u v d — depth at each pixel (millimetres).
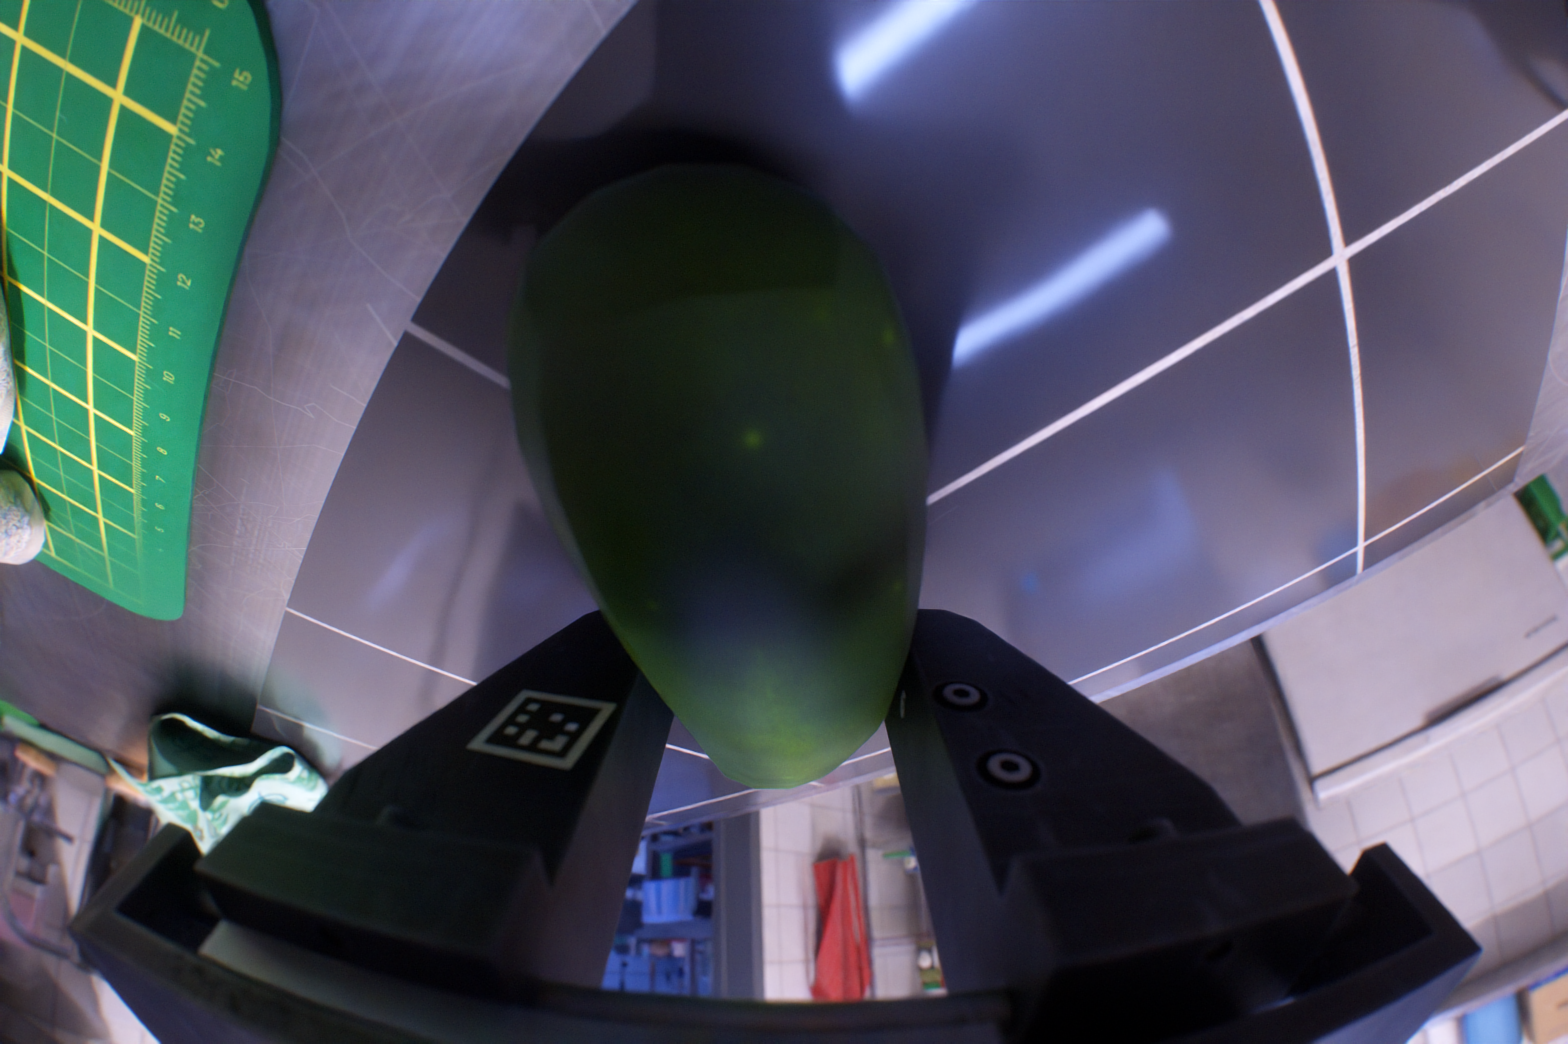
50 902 574
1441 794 1230
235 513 118
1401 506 129
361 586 142
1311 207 68
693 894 2211
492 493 117
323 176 64
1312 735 1247
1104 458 114
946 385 100
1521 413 96
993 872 57
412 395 96
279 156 60
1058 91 61
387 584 141
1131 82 59
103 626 165
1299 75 52
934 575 145
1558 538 1022
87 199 52
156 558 126
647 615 66
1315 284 79
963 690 91
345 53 52
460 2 50
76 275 61
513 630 160
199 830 254
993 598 155
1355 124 55
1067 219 75
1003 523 130
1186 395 101
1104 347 93
